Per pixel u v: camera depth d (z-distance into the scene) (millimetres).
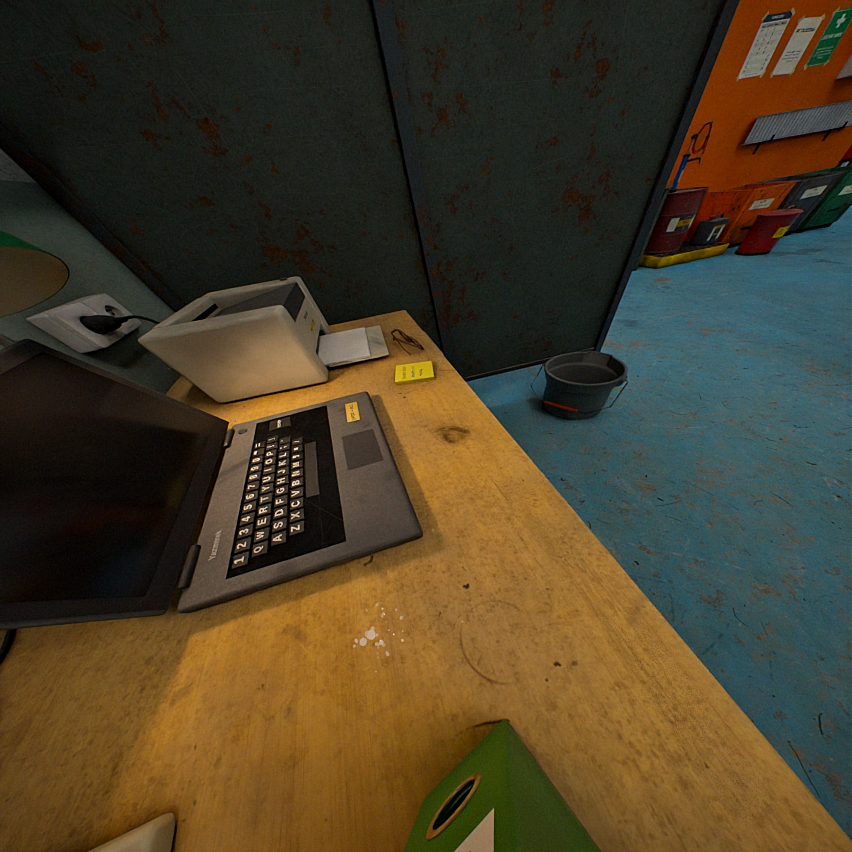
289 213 718
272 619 257
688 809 155
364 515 304
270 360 511
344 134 633
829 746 547
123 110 539
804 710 584
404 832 162
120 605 226
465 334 1155
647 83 688
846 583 733
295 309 555
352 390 552
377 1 506
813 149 2843
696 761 167
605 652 209
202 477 362
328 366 624
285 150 631
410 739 189
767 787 157
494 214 833
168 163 605
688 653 202
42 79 495
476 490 334
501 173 759
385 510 305
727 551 827
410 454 395
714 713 180
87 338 499
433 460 380
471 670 211
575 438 1249
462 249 889
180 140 584
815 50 2240
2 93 496
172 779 190
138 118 550
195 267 760
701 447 1120
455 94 626
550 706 192
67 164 574
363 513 306
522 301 1095
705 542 854
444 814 138
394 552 290
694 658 200
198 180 635
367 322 847
